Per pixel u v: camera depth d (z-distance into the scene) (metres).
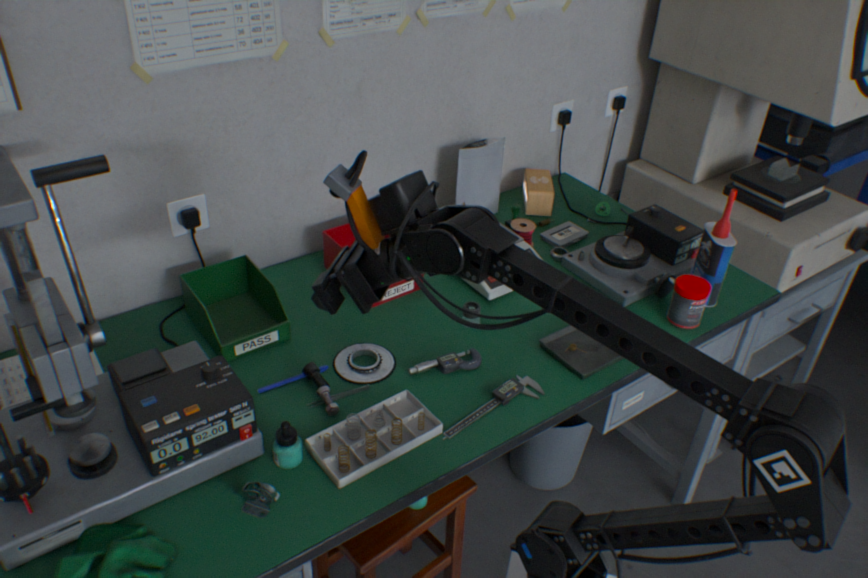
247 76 1.505
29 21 1.229
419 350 1.532
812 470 0.642
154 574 1.059
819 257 2.097
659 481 2.314
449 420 1.372
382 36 1.647
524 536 0.957
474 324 0.879
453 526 1.761
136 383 1.240
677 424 2.522
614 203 2.096
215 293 1.615
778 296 1.767
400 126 1.802
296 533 1.158
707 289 1.590
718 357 1.813
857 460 2.424
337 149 1.726
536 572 0.974
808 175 2.153
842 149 2.385
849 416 2.592
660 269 1.770
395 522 1.604
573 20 1.972
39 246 1.425
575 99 2.133
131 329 1.547
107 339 1.517
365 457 1.285
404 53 1.704
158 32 1.358
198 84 1.453
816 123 2.360
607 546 0.900
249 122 1.558
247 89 1.519
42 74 1.280
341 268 0.910
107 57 1.329
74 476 1.154
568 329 1.594
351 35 1.598
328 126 1.680
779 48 1.824
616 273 1.724
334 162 1.739
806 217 2.100
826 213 2.125
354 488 1.234
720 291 1.758
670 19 2.049
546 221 1.970
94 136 1.384
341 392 1.420
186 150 1.506
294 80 1.572
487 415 1.387
